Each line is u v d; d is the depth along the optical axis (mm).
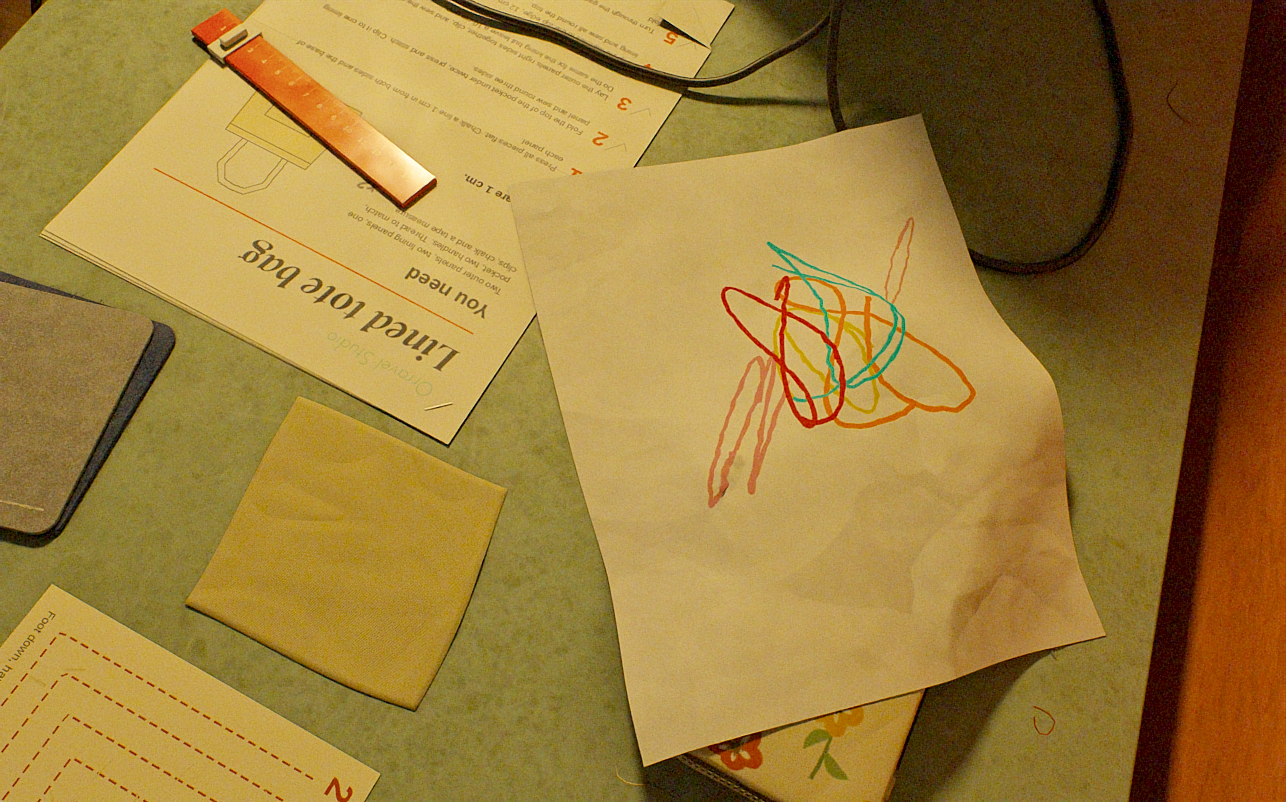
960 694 416
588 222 491
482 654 402
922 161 520
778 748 367
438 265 473
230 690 386
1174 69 582
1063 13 592
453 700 394
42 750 370
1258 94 660
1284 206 564
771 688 374
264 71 504
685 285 483
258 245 466
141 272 454
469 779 382
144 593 398
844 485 412
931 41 570
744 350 465
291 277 461
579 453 441
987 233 518
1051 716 416
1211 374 573
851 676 379
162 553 405
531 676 401
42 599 392
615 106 524
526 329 465
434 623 404
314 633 398
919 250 503
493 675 399
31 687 378
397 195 482
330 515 418
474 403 446
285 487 421
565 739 392
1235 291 583
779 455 419
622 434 446
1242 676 435
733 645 380
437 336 457
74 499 408
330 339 451
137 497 413
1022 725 414
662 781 390
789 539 401
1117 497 462
